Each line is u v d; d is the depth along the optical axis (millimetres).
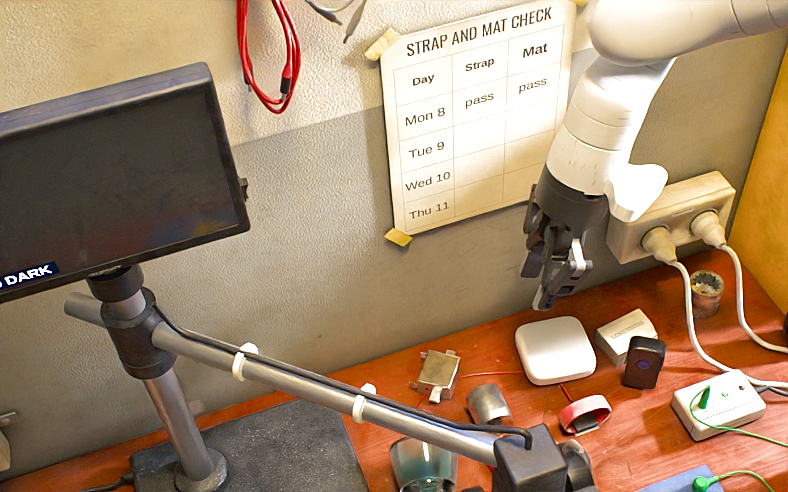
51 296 998
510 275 1258
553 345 1247
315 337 1206
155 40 828
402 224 1103
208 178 755
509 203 1144
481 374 1249
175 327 872
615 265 1328
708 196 1210
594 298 1325
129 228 763
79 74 826
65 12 781
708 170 1246
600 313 1307
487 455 788
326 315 1182
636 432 1183
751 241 1312
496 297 1282
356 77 934
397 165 1033
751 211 1290
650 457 1159
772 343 1260
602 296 1327
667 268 1354
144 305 881
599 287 1337
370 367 1267
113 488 1168
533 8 944
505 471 766
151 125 700
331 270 1125
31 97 825
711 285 1294
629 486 1135
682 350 1260
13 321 1005
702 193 1214
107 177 719
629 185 908
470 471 1159
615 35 801
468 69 971
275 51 879
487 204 1131
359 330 1227
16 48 788
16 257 743
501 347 1278
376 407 819
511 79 1001
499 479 796
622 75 871
